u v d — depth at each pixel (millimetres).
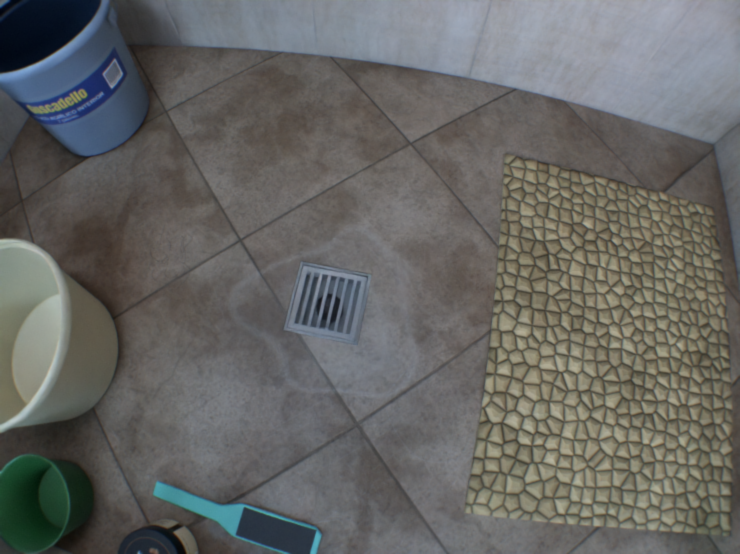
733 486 507
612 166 696
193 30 755
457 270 634
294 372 585
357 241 651
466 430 556
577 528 503
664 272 621
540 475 526
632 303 604
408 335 602
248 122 726
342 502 525
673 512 496
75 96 558
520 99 744
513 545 501
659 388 558
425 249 646
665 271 621
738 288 614
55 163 702
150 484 527
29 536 449
